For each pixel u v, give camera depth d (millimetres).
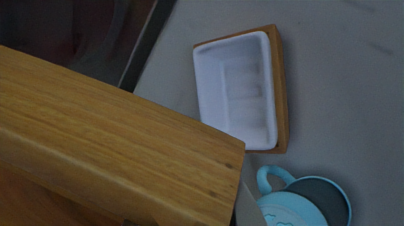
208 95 371
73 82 114
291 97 340
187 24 402
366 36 270
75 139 90
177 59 433
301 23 305
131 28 496
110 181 83
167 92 465
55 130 91
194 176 91
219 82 370
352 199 326
